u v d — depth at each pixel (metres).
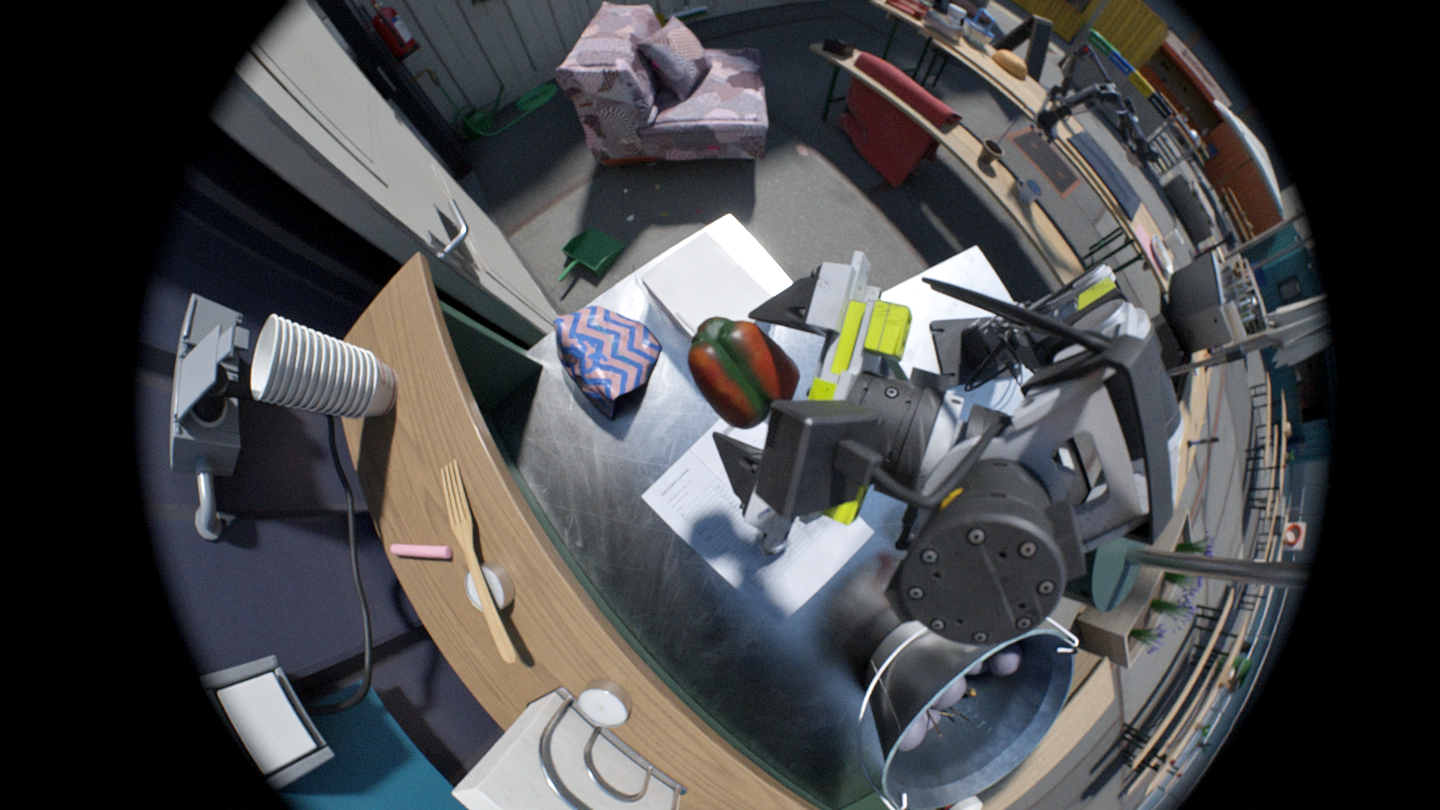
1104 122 2.120
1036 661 0.338
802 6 2.084
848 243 1.612
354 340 0.249
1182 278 1.342
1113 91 0.476
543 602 0.220
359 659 0.133
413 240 0.361
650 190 1.653
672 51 1.063
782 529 0.219
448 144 1.407
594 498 0.540
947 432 0.166
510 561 0.224
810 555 0.529
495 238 1.071
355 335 0.250
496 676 0.207
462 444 0.236
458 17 0.898
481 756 0.169
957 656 0.327
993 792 0.710
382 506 0.226
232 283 0.097
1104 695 0.763
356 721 0.085
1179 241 0.727
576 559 0.525
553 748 0.152
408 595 0.214
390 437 0.235
